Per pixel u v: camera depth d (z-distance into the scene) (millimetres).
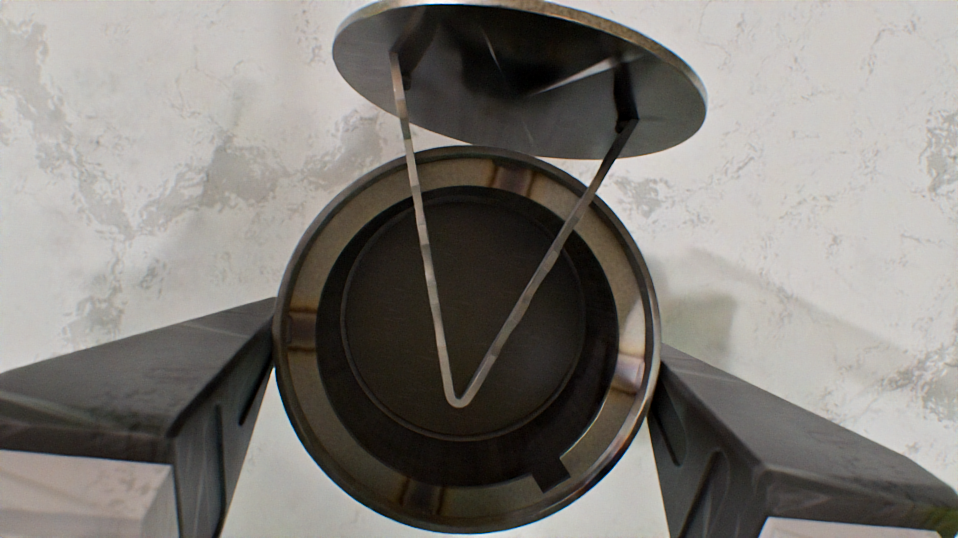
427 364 178
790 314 183
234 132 179
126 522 69
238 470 106
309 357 120
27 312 177
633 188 182
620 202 182
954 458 184
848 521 82
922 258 184
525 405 178
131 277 178
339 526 178
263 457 178
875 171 184
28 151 177
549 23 86
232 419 99
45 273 177
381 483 120
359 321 177
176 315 178
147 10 179
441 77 112
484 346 178
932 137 185
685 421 109
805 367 183
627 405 121
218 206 179
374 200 120
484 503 120
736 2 184
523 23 87
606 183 182
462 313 178
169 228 178
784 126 184
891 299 184
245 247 179
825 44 184
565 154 142
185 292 178
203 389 87
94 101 178
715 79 183
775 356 183
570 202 121
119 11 179
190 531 85
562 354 179
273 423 178
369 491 119
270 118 179
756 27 184
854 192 184
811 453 90
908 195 184
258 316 120
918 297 184
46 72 178
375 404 176
